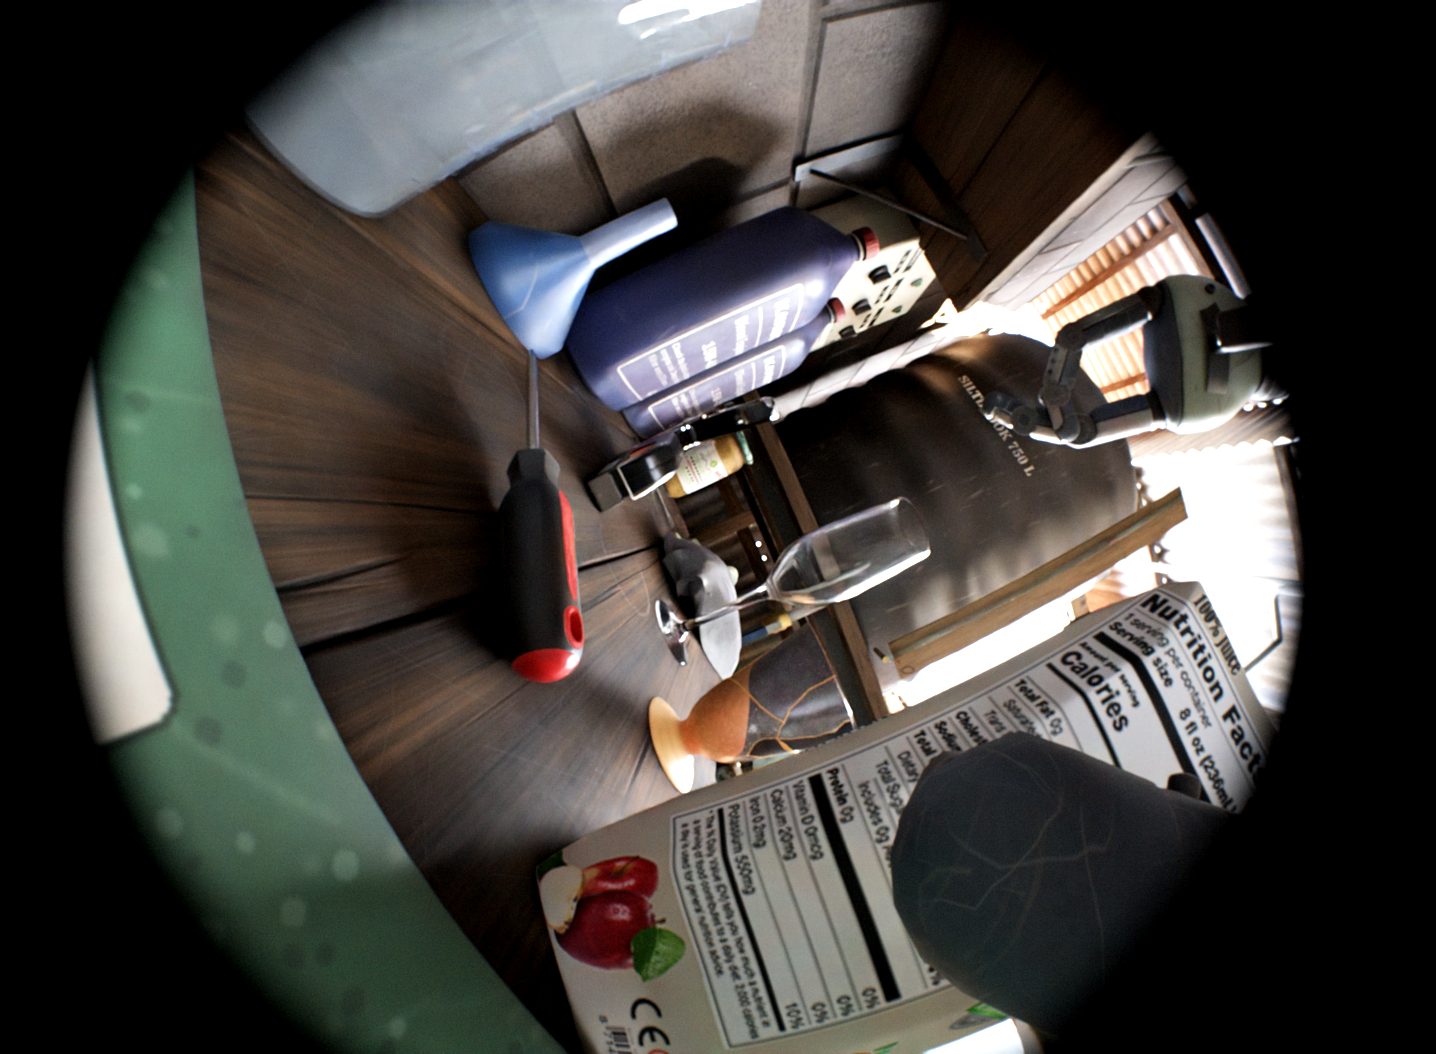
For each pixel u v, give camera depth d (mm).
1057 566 953
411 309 160
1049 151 272
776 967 73
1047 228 325
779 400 1684
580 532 260
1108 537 930
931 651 1004
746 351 581
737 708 225
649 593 355
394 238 162
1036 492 1013
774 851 83
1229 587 1168
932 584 1072
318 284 107
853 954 70
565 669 134
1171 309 160
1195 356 156
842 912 75
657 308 408
